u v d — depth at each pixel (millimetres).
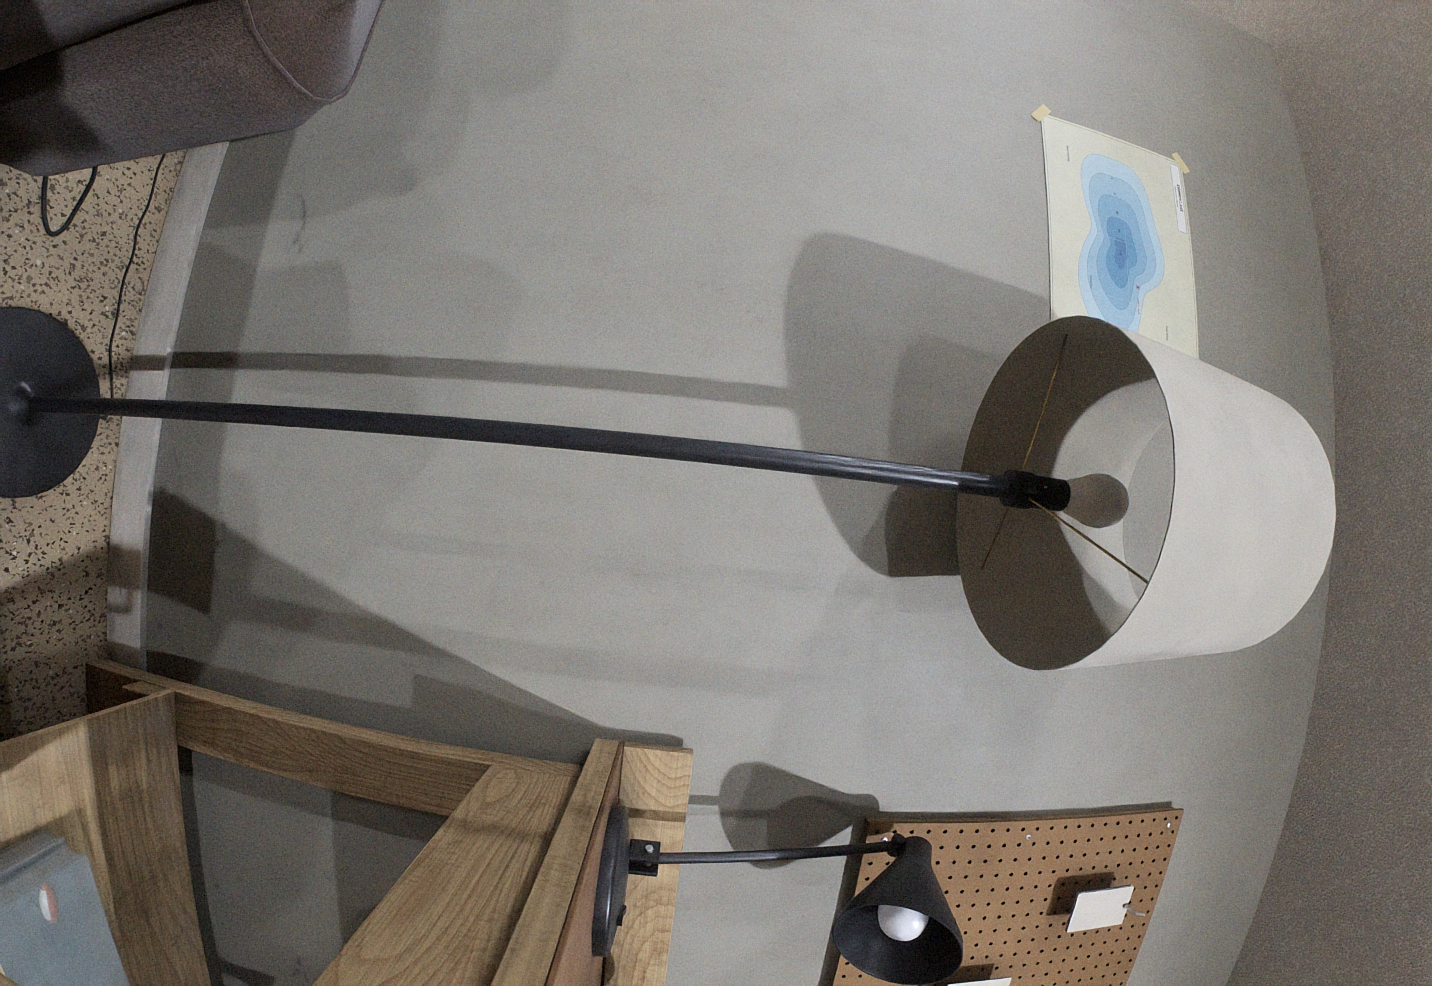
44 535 587
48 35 221
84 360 609
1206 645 419
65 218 535
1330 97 617
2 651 518
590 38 724
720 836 711
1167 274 714
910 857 588
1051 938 681
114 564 706
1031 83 720
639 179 721
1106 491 487
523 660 715
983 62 721
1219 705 708
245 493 719
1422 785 472
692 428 717
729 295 719
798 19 723
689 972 708
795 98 722
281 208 724
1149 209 715
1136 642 396
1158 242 715
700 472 716
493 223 722
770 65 722
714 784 712
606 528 716
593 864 448
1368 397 640
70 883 446
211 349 722
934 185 719
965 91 721
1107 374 561
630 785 675
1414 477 556
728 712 713
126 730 567
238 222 725
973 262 717
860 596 713
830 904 709
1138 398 579
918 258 718
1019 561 665
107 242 616
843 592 714
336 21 356
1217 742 707
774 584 714
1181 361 385
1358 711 612
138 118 348
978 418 658
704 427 717
